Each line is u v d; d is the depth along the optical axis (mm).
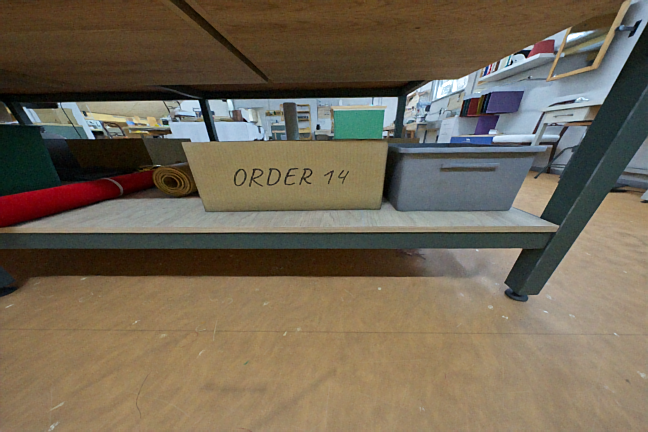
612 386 350
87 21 341
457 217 469
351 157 460
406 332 452
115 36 392
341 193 501
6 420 317
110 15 326
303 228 433
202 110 1498
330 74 640
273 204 513
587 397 336
